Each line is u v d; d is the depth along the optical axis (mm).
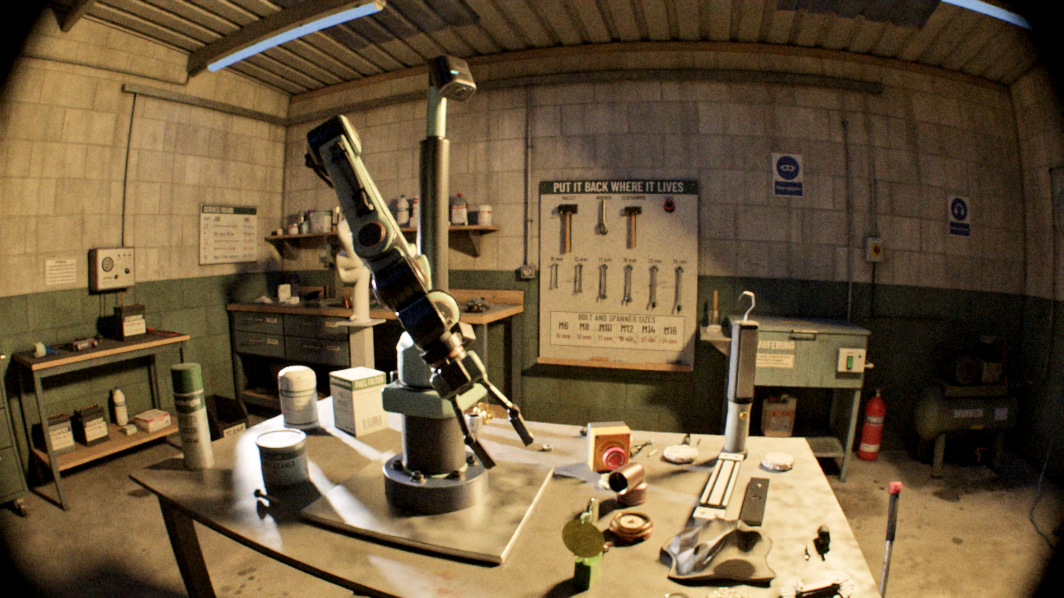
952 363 2315
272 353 3431
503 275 3565
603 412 3453
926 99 2510
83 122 2092
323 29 2864
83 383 2277
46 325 1999
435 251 856
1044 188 2004
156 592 1369
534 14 2843
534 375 3573
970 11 1661
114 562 1451
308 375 1098
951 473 2298
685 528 640
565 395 3521
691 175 3116
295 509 729
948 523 1778
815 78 2725
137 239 2690
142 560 1540
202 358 3331
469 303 3430
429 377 746
